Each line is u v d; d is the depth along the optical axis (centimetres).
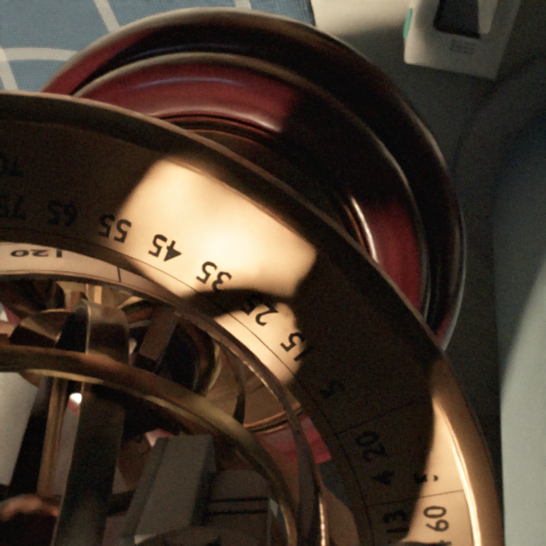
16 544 16.1
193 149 14.4
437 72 44.5
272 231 14.6
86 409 14.7
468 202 47.9
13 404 35.4
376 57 44.3
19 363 14.7
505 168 44.8
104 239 15.1
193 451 13.2
